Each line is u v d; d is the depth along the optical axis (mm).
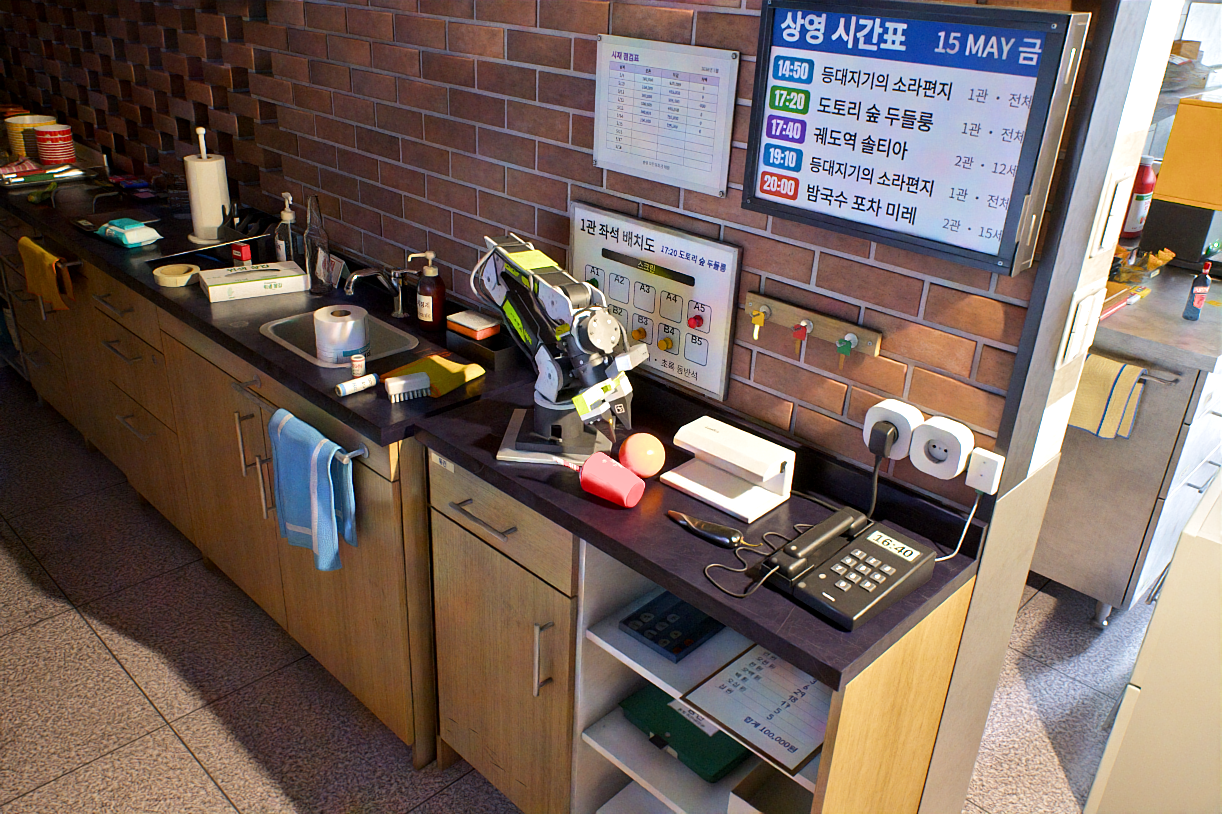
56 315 3249
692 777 1735
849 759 1391
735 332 1743
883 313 1522
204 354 2390
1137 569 2682
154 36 3105
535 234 2063
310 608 2366
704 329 1774
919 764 1660
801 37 1417
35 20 3839
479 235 2195
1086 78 1218
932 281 1450
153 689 2440
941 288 1439
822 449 1683
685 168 1711
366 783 2199
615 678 1848
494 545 1803
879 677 1366
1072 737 2424
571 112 1885
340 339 2104
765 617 1352
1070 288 1386
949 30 1264
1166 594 1930
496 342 2171
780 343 1680
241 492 2475
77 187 3191
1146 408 2544
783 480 1614
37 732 2295
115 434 3152
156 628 2652
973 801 2226
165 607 2736
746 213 1653
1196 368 2378
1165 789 2056
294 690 2458
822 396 1647
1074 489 2742
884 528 1471
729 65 1586
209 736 2307
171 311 2411
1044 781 2289
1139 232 3346
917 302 1474
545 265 1739
